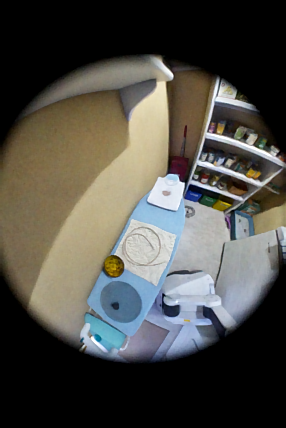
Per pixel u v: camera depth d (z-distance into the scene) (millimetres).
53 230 165
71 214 207
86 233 276
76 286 265
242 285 398
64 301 205
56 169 137
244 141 410
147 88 135
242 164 528
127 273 379
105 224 365
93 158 212
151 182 762
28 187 97
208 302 384
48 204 143
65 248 206
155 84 121
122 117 227
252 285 313
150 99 295
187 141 883
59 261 189
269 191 616
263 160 446
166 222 473
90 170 220
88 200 249
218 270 824
